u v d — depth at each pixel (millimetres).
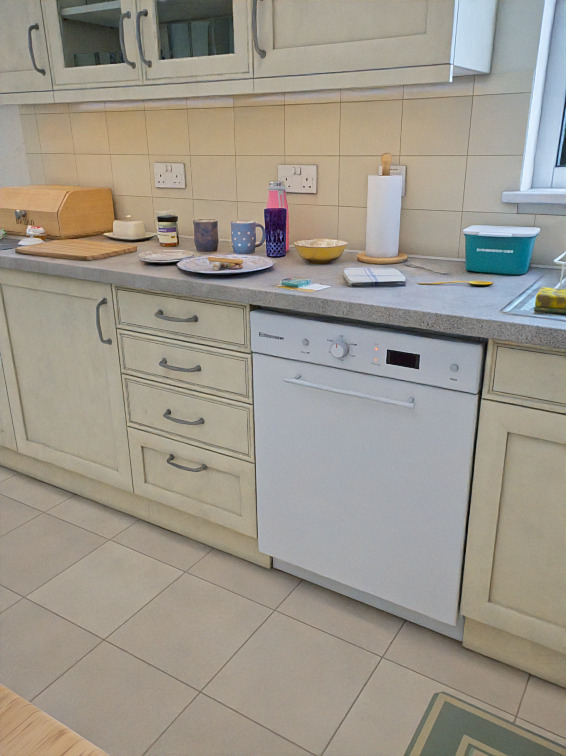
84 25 2163
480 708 1506
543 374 1294
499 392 1354
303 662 1639
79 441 2219
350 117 1935
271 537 1839
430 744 1414
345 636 1721
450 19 1426
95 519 2266
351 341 1491
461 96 1753
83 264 1899
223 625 1765
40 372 2217
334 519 1693
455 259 1892
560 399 1291
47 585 1936
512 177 1745
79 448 2232
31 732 399
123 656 1667
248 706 1517
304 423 1648
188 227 2396
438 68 1468
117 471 2148
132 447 2063
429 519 1534
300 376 1606
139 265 1877
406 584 1631
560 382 1281
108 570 1997
